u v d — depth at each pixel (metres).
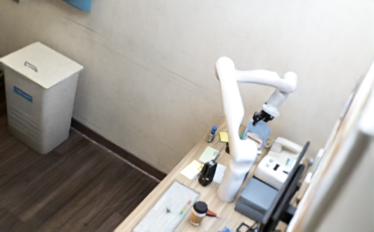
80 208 2.809
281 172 2.146
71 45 3.020
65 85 2.892
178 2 2.468
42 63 2.890
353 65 2.134
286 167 2.184
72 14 2.895
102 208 2.851
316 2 2.093
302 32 2.193
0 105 3.401
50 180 2.933
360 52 2.090
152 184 3.118
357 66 2.126
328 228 0.540
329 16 2.091
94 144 3.303
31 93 2.816
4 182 2.825
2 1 3.184
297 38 2.220
